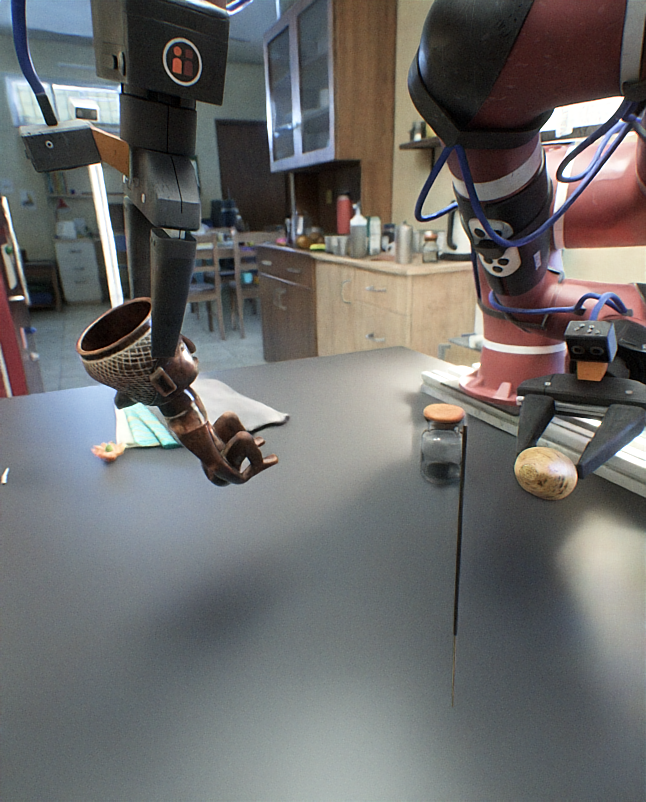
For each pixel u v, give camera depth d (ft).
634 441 2.645
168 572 1.977
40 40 21.312
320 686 1.500
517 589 1.851
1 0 17.658
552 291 2.516
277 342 11.683
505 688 1.489
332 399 3.701
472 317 7.075
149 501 2.459
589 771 1.295
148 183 1.255
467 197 1.958
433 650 1.608
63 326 18.327
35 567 2.040
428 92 1.627
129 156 1.428
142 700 1.483
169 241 1.256
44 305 20.848
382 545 2.094
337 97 8.664
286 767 1.301
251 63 24.011
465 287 6.904
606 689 1.492
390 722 1.398
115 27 1.176
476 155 1.753
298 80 9.772
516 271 2.253
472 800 1.232
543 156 1.921
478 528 2.192
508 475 2.611
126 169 1.347
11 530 2.281
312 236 10.140
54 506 2.449
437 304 6.818
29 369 7.064
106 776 1.306
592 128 2.745
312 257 9.073
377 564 1.985
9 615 1.812
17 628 1.756
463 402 3.423
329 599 1.817
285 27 9.987
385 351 4.899
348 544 2.104
